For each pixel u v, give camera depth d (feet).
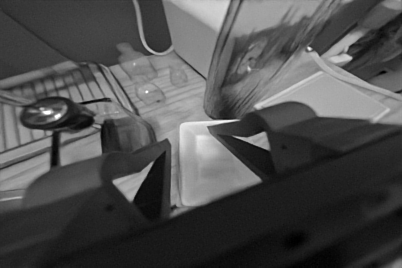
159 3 0.729
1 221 0.340
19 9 0.530
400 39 2.538
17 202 0.402
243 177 0.454
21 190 0.418
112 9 0.660
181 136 0.455
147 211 0.175
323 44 2.566
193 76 0.805
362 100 0.692
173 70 0.824
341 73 0.853
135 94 0.729
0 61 0.643
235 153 0.261
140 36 0.841
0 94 0.172
